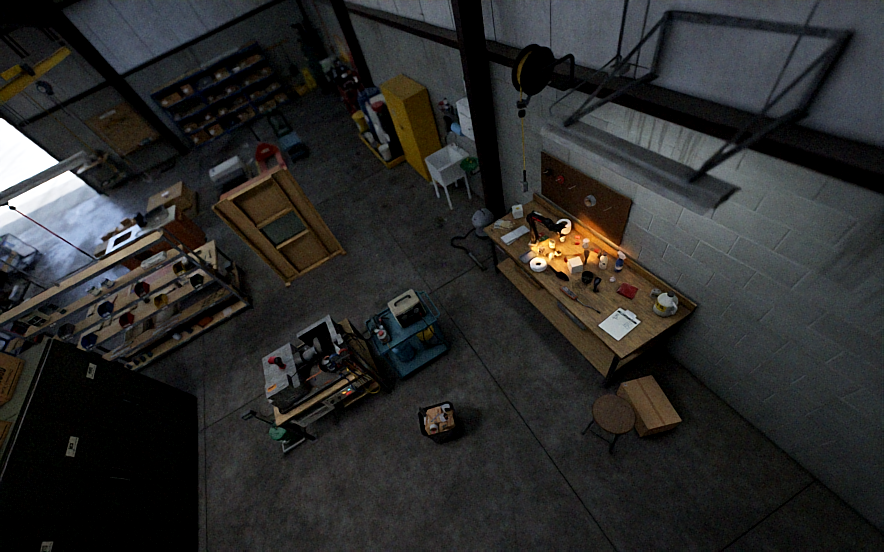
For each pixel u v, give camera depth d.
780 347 2.425
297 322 5.427
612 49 2.526
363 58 7.826
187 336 5.748
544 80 2.581
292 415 3.602
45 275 9.026
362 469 3.788
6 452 2.734
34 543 2.570
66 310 4.666
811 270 1.990
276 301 5.867
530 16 3.047
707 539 2.724
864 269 1.766
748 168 1.994
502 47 3.537
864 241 1.706
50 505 2.781
